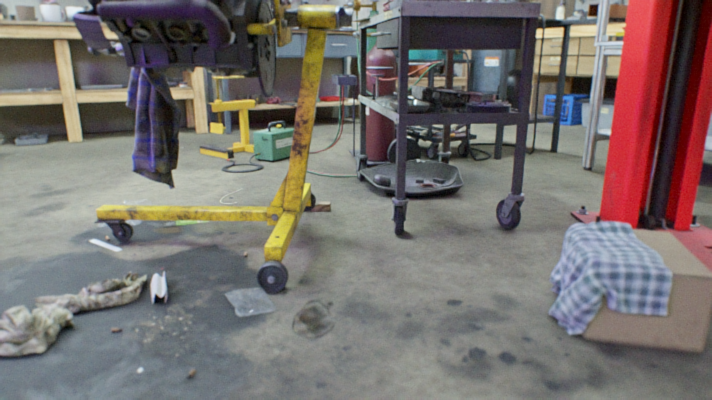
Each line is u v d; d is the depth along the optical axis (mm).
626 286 1174
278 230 1620
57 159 3352
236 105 3511
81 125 4405
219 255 1757
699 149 1870
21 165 3170
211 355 1173
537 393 1043
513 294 1475
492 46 1817
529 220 2134
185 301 1429
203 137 4250
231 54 1609
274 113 5216
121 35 1549
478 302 1427
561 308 1277
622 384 1072
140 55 1618
